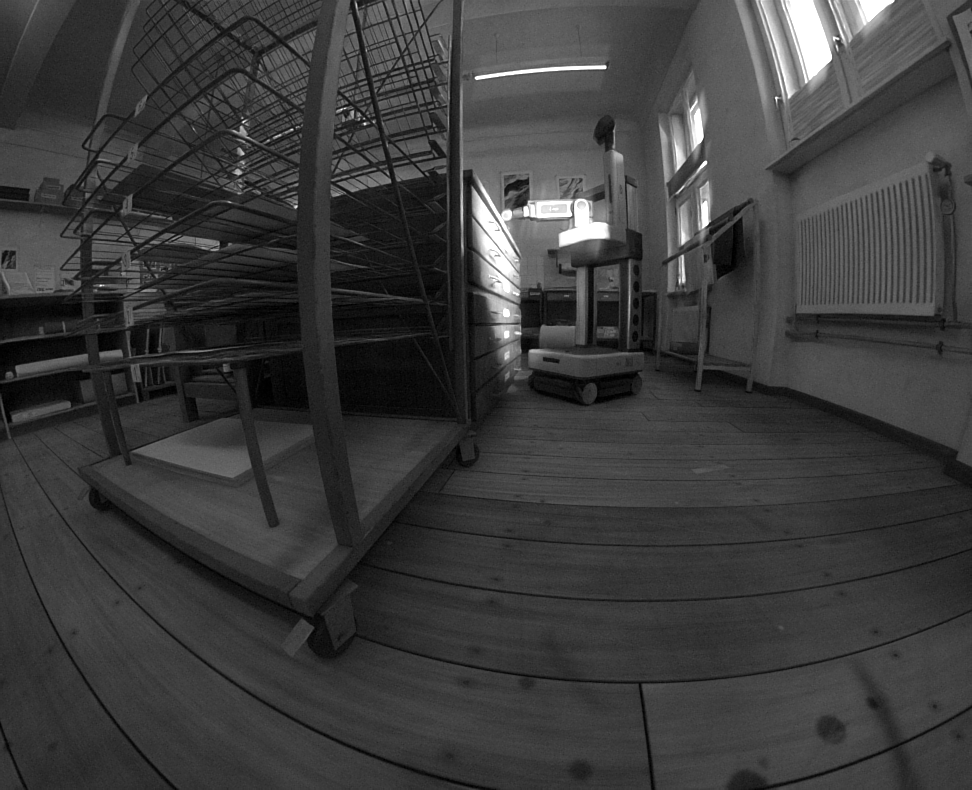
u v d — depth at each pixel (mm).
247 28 1721
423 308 959
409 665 325
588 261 1811
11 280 771
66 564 310
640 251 1604
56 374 1260
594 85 3250
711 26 1467
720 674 268
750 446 955
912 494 480
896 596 261
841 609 291
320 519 434
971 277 434
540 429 1247
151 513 369
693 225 2971
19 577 221
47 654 149
